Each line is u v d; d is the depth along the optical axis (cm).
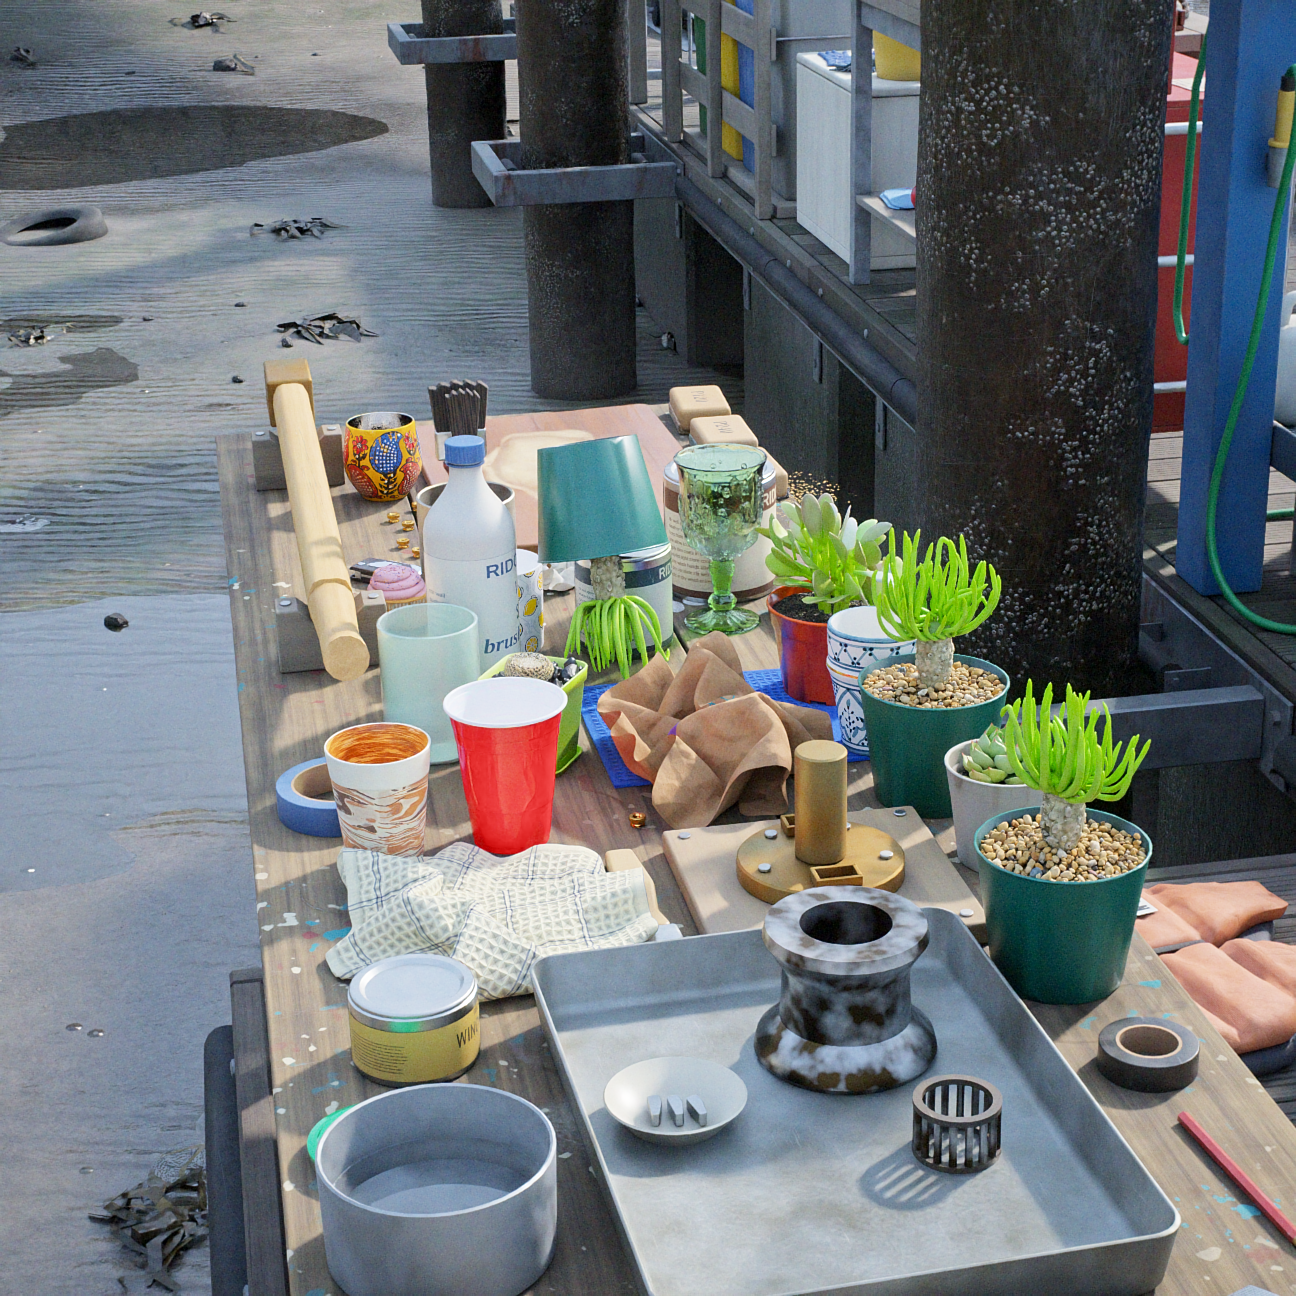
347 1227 135.6
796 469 827.7
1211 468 456.1
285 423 269.5
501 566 212.6
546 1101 156.7
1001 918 165.7
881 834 183.8
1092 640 438.5
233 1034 323.7
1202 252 450.6
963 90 406.9
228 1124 314.4
